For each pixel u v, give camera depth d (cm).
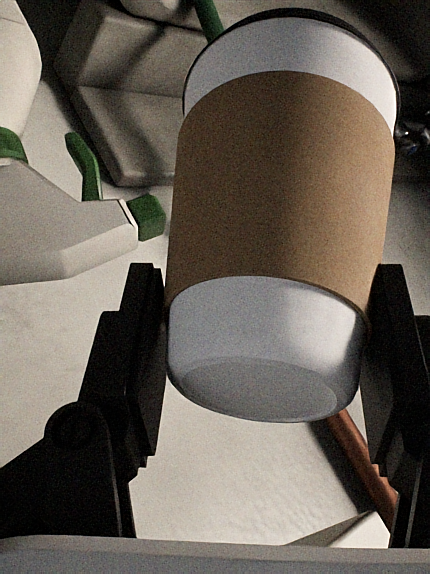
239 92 13.6
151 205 26.7
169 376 12.6
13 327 38.1
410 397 10.4
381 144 13.9
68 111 54.6
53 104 54.0
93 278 44.2
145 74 57.6
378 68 14.9
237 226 11.9
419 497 9.4
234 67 14.4
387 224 78.0
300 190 12.1
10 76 28.1
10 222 25.1
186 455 39.5
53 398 36.7
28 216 25.3
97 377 12.1
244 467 41.6
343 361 11.3
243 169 12.5
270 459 43.3
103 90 55.6
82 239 25.1
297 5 69.5
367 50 14.8
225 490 39.6
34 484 10.5
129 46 53.3
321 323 11.2
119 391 10.9
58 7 65.0
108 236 25.5
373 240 12.8
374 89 14.5
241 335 10.9
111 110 54.3
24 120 29.2
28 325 38.8
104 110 53.7
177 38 55.4
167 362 12.3
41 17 61.8
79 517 9.5
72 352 39.4
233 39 14.9
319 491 44.1
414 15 85.0
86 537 8.2
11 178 26.1
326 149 12.6
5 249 24.5
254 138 12.8
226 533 37.7
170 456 38.8
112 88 57.1
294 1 69.7
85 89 54.1
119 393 10.9
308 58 13.9
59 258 24.9
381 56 15.0
